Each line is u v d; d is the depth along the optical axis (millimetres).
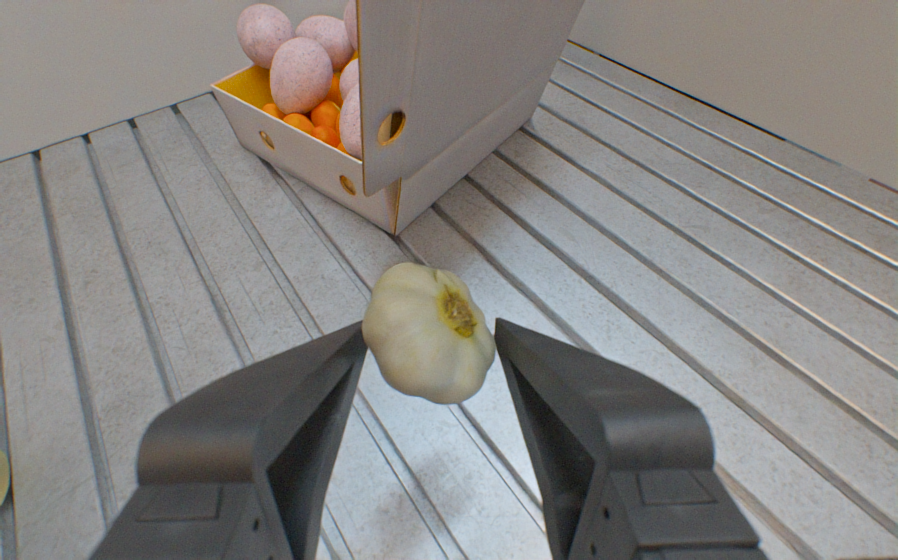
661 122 494
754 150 457
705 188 422
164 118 532
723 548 61
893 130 392
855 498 258
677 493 67
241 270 375
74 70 472
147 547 59
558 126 495
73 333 350
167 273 375
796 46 419
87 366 321
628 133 483
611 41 577
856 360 305
